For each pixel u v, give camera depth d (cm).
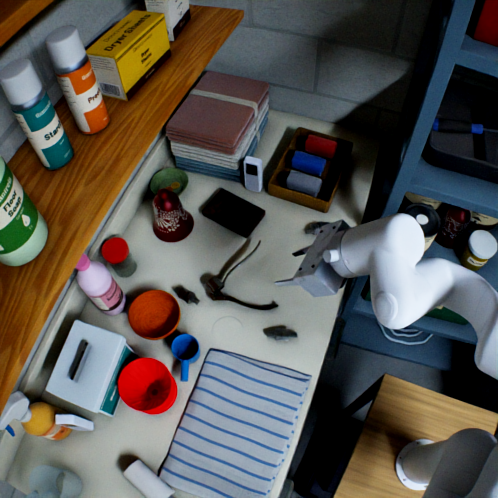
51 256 54.5
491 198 84.0
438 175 87.2
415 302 52.7
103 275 86.4
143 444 82.6
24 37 58.1
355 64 110.9
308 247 77.1
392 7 92.2
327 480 140.6
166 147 120.5
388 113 121.5
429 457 71.0
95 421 84.9
